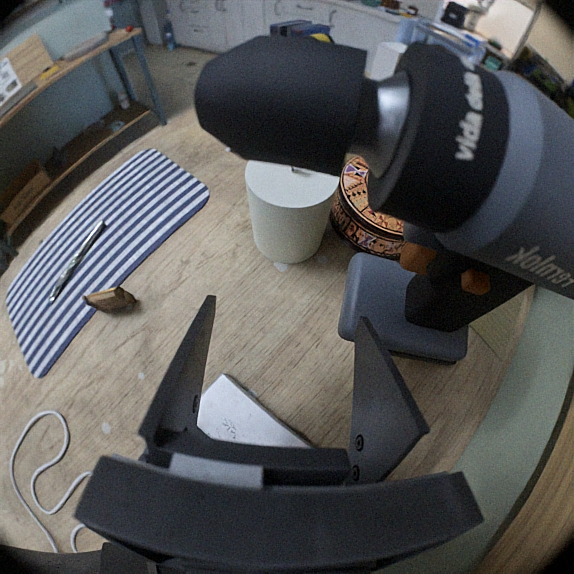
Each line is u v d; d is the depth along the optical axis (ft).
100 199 1.011
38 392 0.699
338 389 0.774
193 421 0.313
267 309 0.859
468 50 2.686
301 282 0.895
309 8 3.670
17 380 0.701
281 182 0.634
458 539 0.381
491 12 4.448
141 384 0.755
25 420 0.644
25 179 3.872
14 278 0.860
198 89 0.174
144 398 0.739
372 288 0.584
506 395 0.712
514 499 0.343
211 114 0.184
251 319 0.846
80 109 4.150
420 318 0.495
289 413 0.745
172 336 0.817
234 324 0.839
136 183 1.040
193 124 1.200
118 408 0.719
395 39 3.332
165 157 1.097
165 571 0.192
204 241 0.942
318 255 0.932
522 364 0.736
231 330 0.831
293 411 0.748
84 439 0.662
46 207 4.528
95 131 4.531
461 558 0.310
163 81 6.389
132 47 7.910
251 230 0.961
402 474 0.667
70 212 0.989
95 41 2.231
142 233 0.944
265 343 0.820
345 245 0.950
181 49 7.634
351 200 0.807
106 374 0.757
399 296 0.579
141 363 0.780
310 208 0.620
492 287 0.300
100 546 0.488
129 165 1.086
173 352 0.799
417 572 0.366
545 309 0.776
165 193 1.015
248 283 0.889
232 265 0.910
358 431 0.337
